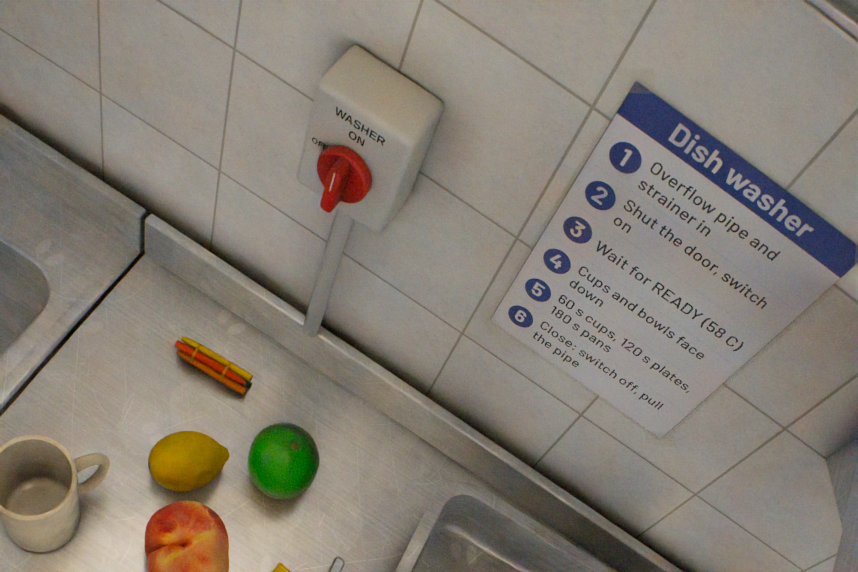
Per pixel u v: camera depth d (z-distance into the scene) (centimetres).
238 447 94.3
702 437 83.5
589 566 95.3
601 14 56.4
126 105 84.9
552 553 95.8
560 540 95.3
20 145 93.6
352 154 67.4
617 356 80.4
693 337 74.3
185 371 95.5
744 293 68.2
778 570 93.7
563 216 70.9
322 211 84.1
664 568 99.1
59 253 95.8
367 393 99.8
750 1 51.2
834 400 72.2
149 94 82.2
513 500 102.9
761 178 59.9
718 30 53.5
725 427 81.0
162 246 96.2
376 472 98.5
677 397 80.8
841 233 60.1
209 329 98.3
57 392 89.9
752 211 62.3
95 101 86.5
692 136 60.0
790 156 57.8
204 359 94.1
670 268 69.9
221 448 89.3
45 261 94.9
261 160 82.4
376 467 98.7
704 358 75.5
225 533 84.1
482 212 74.9
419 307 88.4
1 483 80.1
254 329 100.2
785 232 62.3
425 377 97.1
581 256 73.3
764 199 61.1
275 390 98.2
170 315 97.4
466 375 93.4
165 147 87.2
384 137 65.3
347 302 93.3
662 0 53.7
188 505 82.6
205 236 95.8
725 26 53.1
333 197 68.5
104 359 92.9
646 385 81.5
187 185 90.4
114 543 86.2
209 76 76.9
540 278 77.5
